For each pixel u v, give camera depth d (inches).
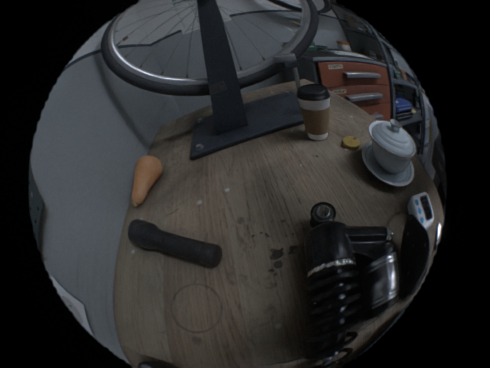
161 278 9.29
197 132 20.03
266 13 27.91
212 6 8.83
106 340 4.15
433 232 4.38
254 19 29.41
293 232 9.21
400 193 7.97
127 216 14.29
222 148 16.54
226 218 11.18
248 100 24.19
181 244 9.17
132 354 4.72
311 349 4.50
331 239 6.10
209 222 11.34
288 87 24.48
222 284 8.29
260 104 20.73
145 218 13.37
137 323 7.07
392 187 8.53
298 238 8.88
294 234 9.11
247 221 10.59
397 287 3.57
